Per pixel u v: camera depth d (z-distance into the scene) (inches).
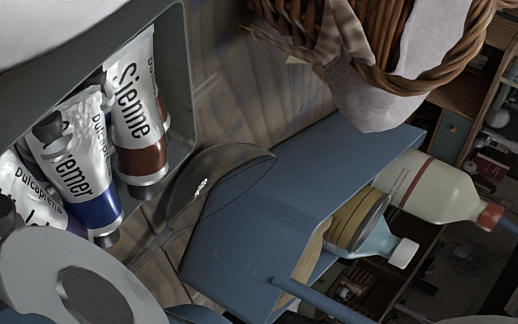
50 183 12.51
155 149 13.31
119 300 2.30
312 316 178.25
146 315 2.39
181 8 12.11
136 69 12.45
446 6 19.60
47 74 10.78
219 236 22.33
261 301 22.35
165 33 13.00
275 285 21.82
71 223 12.35
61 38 3.28
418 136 29.00
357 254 27.03
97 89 11.68
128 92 12.37
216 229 22.30
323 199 22.19
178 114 15.27
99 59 10.96
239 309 22.88
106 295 2.27
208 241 22.60
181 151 15.93
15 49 3.03
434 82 12.33
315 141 26.13
